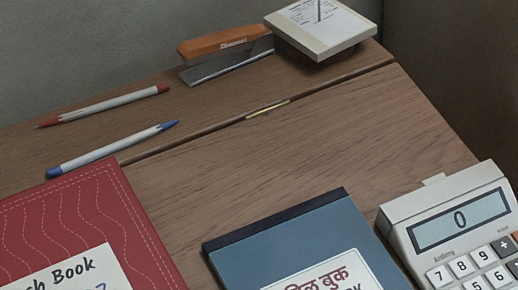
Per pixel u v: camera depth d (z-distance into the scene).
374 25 0.941
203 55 0.923
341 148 0.872
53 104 0.994
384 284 0.771
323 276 0.772
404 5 1.098
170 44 1.026
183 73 0.941
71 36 0.957
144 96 0.918
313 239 0.794
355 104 0.906
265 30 0.950
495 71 0.980
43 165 0.851
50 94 0.985
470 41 1.002
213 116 0.891
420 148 0.877
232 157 0.858
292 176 0.848
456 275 0.777
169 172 0.843
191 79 0.932
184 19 1.016
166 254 0.756
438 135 0.888
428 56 1.090
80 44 0.968
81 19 0.952
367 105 0.906
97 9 0.954
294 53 0.951
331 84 0.926
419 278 0.777
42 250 0.751
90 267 0.744
